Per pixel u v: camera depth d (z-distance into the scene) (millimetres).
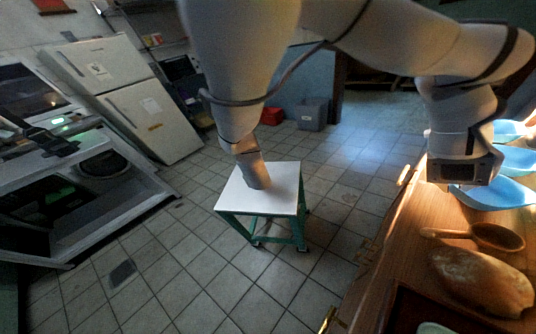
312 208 1268
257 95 236
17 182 887
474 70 214
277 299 886
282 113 2364
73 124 1446
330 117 2103
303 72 1861
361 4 167
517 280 233
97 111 1869
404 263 312
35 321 1023
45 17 1425
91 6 1567
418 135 1684
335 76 1704
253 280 975
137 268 1161
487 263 247
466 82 239
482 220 343
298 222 668
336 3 169
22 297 1142
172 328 875
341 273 922
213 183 1703
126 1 1452
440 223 353
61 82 1614
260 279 972
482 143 273
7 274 1148
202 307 921
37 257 1095
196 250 1182
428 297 254
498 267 241
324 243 1059
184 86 2401
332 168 1553
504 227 305
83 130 1465
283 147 1966
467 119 266
